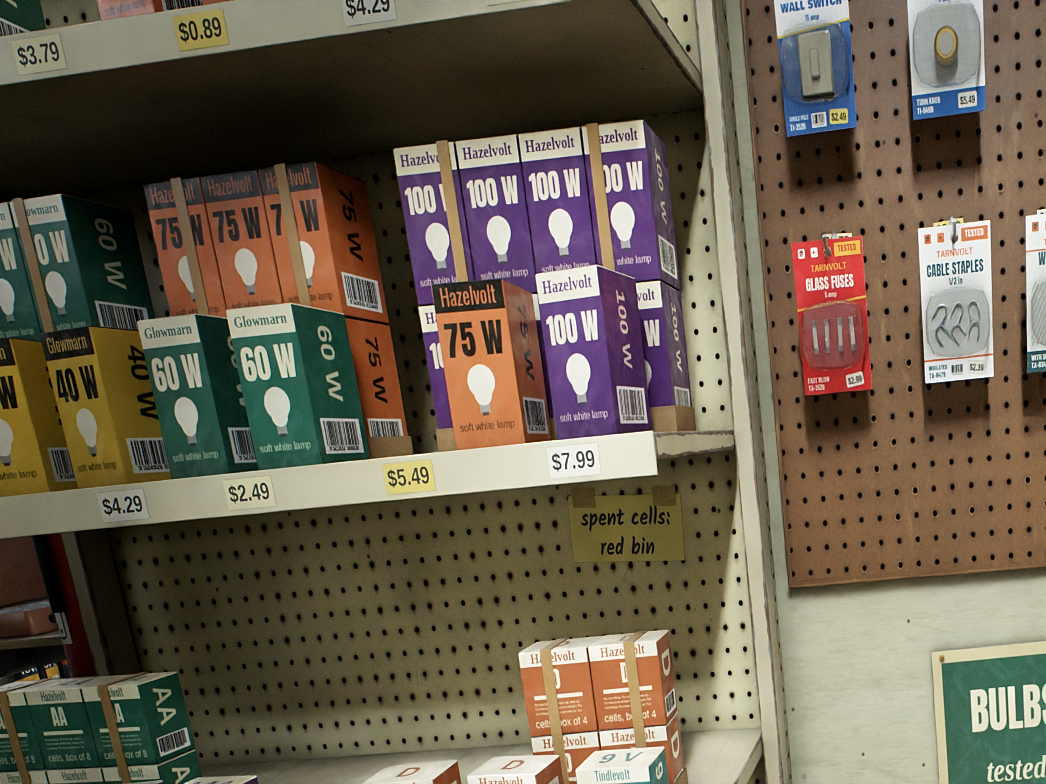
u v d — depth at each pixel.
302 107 0.773
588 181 0.716
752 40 0.856
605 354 0.650
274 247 0.743
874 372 0.915
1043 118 0.852
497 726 1.025
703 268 0.899
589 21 0.671
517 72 0.746
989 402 0.913
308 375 0.679
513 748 1.012
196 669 1.038
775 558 0.981
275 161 0.894
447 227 0.726
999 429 0.918
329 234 0.738
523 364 0.684
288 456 0.688
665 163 0.764
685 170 0.880
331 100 0.765
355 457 0.732
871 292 0.898
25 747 0.829
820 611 0.990
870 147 0.869
